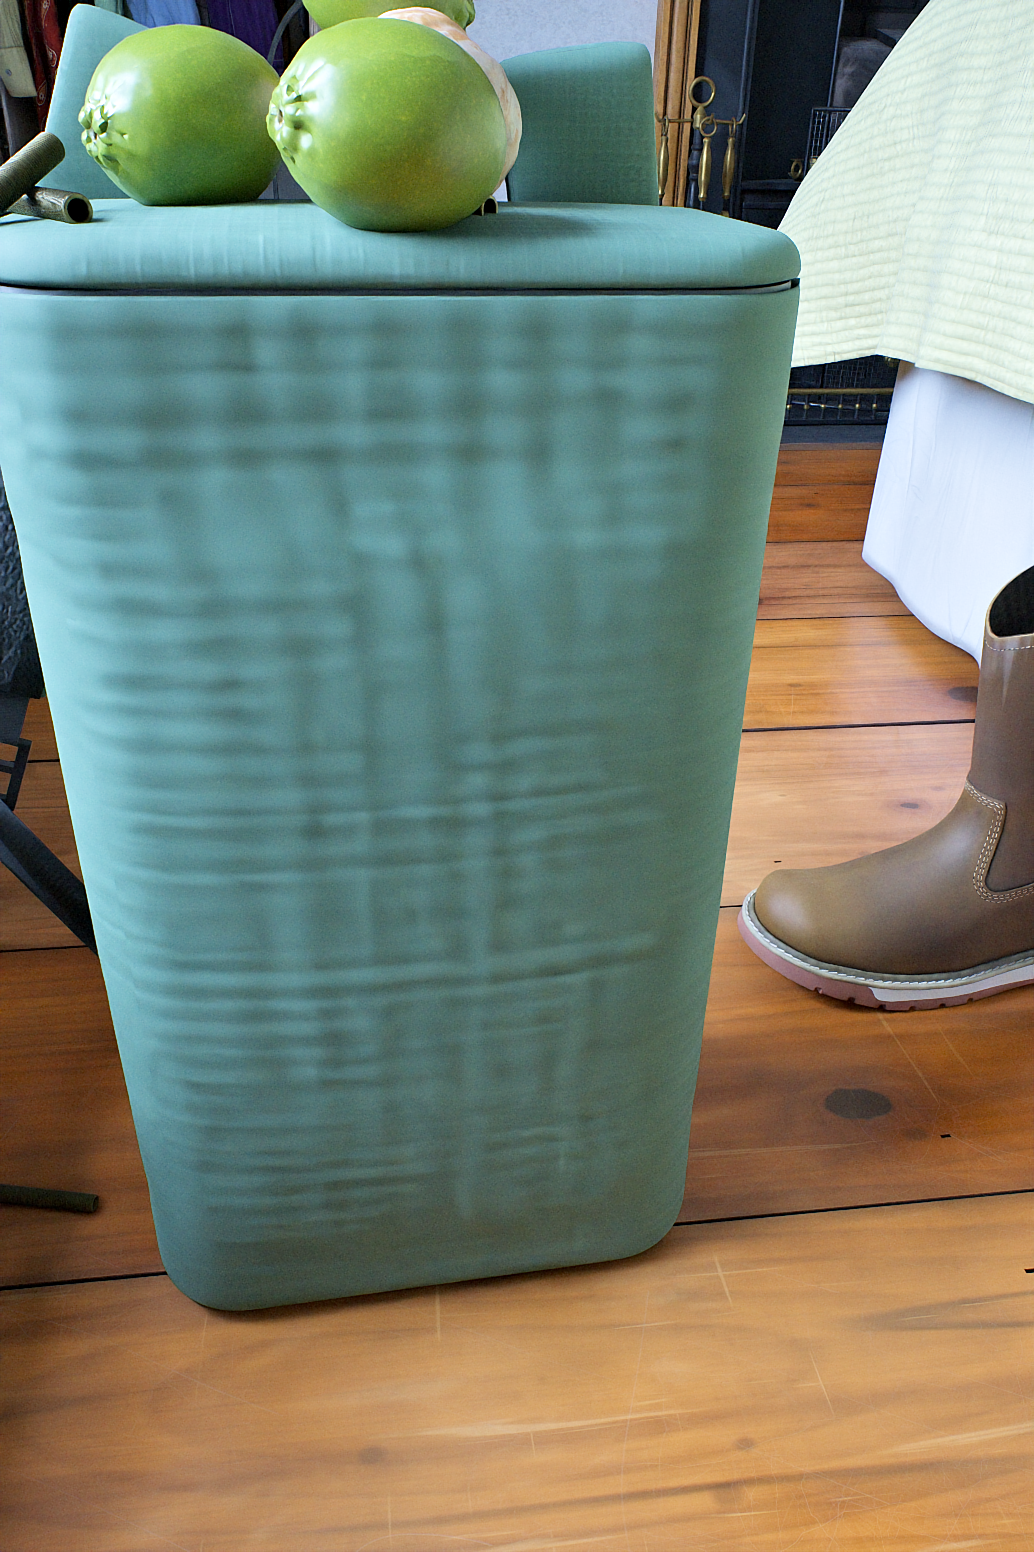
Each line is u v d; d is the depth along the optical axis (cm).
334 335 35.6
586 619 41.2
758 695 122.2
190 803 42.4
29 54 202.9
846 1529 50.1
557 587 40.4
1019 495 115.0
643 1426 53.8
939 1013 79.2
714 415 39.0
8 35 186.3
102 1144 67.7
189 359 35.3
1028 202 95.1
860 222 125.2
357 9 41.0
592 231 37.0
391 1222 54.9
